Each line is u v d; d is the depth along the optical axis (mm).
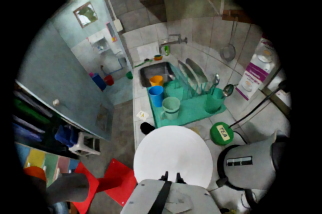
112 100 2000
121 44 845
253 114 227
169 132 315
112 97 2080
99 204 767
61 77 653
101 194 851
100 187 586
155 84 462
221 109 380
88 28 1313
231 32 200
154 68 909
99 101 1318
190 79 492
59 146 967
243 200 154
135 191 77
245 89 208
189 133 294
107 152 1227
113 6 509
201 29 340
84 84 1020
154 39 855
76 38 1388
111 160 1136
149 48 922
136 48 915
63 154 1187
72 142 867
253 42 145
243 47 186
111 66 2256
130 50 922
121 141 1294
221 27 227
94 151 1140
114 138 1355
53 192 251
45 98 470
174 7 455
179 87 543
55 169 740
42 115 819
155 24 715
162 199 60
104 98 1543
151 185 91
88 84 1110
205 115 387
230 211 136
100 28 1396
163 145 291
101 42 1661
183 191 78
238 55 220
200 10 276
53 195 240
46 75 484
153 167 254
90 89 1140
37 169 228
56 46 569
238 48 207
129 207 52
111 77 2390
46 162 660
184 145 273
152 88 439
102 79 2380
